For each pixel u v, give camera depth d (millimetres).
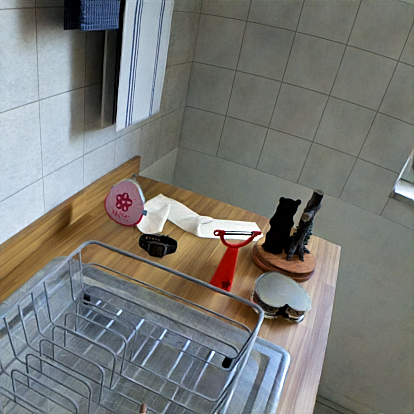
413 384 1346
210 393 554
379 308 1245
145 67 688
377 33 733
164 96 990
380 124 881
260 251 765
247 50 941
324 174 1067
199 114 1153
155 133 1054
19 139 592
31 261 740
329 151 1013
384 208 1025
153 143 1075
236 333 632
